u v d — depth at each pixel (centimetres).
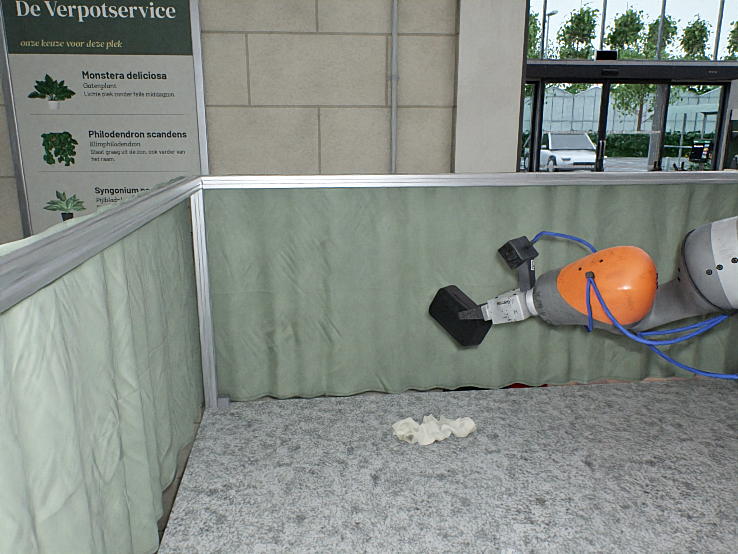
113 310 90.1
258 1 167.8
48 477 64.3
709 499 117.6
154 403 114.8
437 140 181.0
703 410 155.0
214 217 148.2
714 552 102.9
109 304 88.9
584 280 99.4
